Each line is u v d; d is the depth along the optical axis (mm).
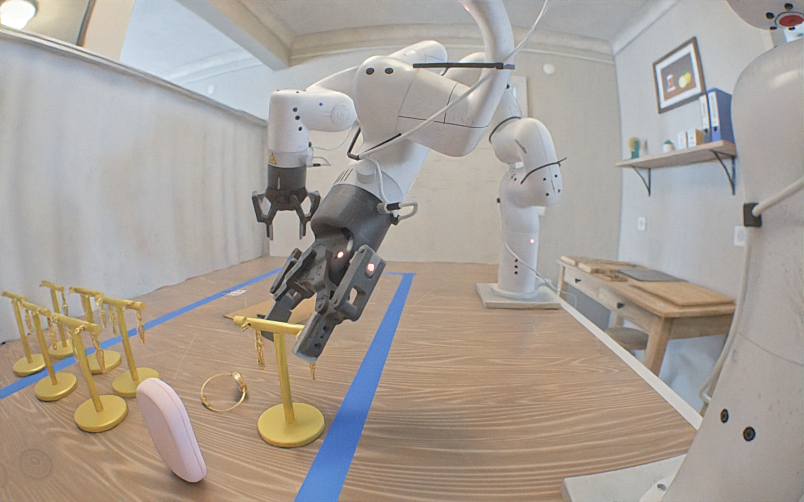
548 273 2231
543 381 381
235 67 2292
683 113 1264
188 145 851
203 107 886
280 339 272
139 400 177
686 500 100
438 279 990
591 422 282
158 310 590
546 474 220
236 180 1148
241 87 2311
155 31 1595
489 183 1241
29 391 210
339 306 237
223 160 1044
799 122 56
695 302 901
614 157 2039
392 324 603
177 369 369
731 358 106
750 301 96
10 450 115
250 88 2304
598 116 2010
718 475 85
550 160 621
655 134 1574
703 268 1195
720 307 865
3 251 293
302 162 532
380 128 311
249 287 834
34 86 303
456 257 1302
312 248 307
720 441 93
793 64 51
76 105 426
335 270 277
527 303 691
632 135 1853
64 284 454
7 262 303
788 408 59
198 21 1641
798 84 51
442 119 273
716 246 1099
